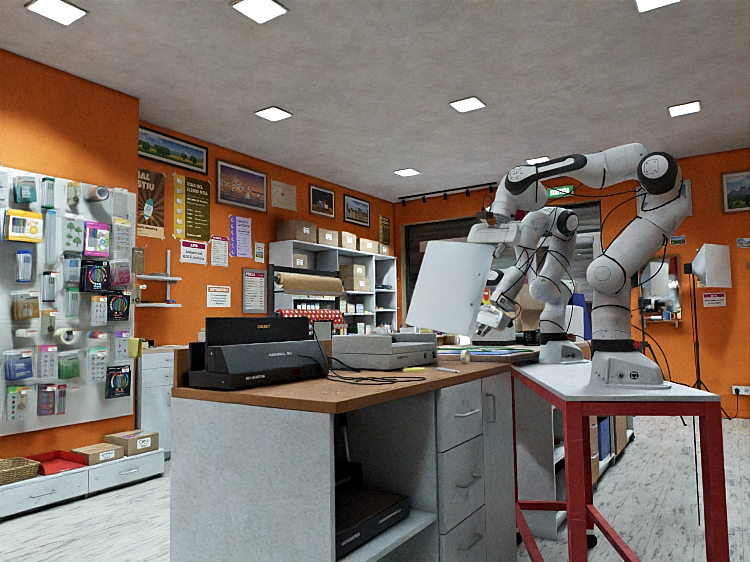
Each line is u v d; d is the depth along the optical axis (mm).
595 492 3403
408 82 4100
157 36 3387
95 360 3716
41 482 3206
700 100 4531
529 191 1768
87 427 3847
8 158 3508
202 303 5227
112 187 4094
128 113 4235
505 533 2054
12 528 2951
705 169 6045
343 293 4413
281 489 1308
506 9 3151
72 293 3612
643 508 3107
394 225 8287
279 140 5367
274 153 5780
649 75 4045
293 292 3909
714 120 5002
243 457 1385
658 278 6234
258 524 1345
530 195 1782
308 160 6050
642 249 1576
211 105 4476
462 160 6142
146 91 4187
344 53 3640
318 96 4330
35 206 3602
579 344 3185
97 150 4010
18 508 3097
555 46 3590
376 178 6865
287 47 3548
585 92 4333
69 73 3867
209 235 5336
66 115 3833
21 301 3382
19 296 3370
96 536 2821
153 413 4230
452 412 1726
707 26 3370
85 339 3832
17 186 3417
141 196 4736
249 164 5836
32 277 3565
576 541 1419
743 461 4066
